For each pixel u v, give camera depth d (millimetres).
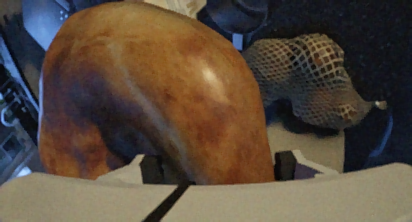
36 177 89
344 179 77
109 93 128
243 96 109
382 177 71
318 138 416
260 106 118
